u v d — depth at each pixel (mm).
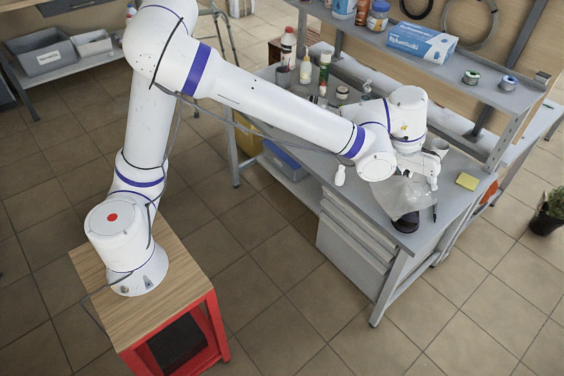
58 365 1708
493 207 2441
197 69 732
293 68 2103
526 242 2256
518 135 1584
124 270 1118
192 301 1194
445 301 1979
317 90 1975
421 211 1424
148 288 1199
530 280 2079
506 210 2426
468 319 1914
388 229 1361
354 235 1622
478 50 1551
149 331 1125
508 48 1458
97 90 3232
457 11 1544
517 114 1171
